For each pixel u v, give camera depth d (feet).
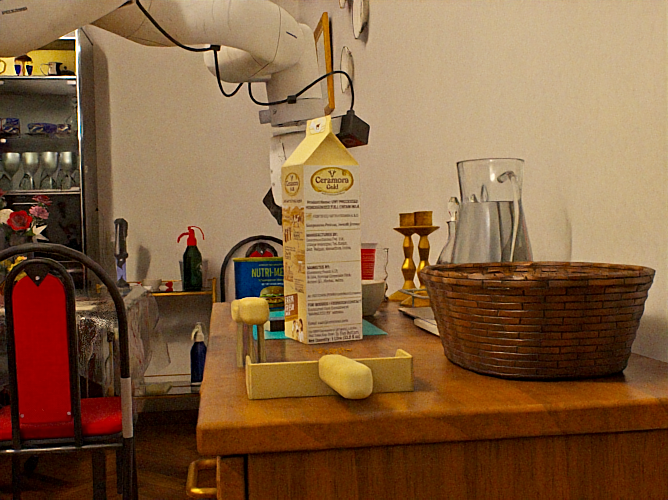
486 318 2.295
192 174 14.082
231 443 1.884
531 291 2.187
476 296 2.293
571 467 2.037
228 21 3.171
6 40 2.535
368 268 4.443
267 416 1.931
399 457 1.978
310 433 1.908
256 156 14.222
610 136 3.039
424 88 5.744
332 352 2.926
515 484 2.018
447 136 5.200
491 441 2.008
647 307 2.808
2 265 10.060
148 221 13.998
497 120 4.261
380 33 7.224
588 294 2.193
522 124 3.913
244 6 3.207
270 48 3.295
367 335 3.375
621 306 2.229
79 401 7.105
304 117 3.639
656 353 2.759
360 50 8.249
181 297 14.096
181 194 14.064
